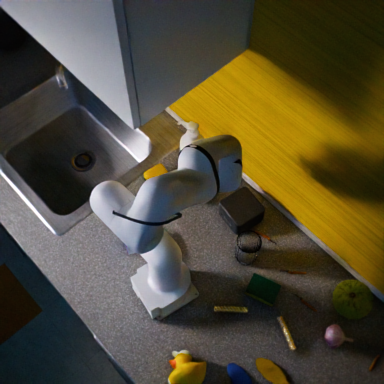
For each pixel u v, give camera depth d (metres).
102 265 1.465
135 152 1.823
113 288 1.433
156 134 1.679
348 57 0.962
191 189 1.007
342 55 0.970
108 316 1.395
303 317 1.392
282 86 1.170
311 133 1.197
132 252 1.475
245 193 1.507
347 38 0.935
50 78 1.797
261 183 1.542
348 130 1.090
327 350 1.350
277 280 1.442
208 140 1.084
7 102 1.745
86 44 0.968
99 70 1.000
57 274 1.453
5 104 1.741
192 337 1.367
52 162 1.833
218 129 1.538
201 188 1.033
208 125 1.571
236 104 1.371
